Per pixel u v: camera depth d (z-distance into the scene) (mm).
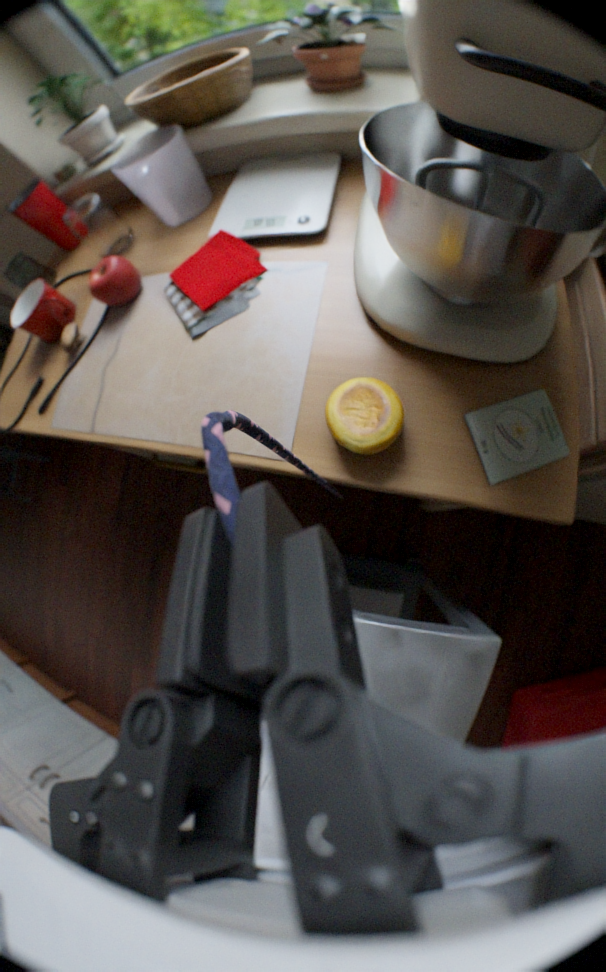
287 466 341
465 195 236
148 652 1298
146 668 1296
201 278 373
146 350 403
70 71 196
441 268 199
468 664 307
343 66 209
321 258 354
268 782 218
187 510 1300
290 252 366
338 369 337
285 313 357
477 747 924
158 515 1333
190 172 420
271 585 51
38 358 476
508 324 261
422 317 284
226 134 315
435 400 309
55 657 1455
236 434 357
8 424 483
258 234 361
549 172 148
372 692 330
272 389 352
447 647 315
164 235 428
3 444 1717
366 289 306
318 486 1181
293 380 347
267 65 279
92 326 441
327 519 1163
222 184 415
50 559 1497
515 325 259
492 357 277
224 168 411
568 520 264
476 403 298
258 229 361
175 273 382
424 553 1070
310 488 1187
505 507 284
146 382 396
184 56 234
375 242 302
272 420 348
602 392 306
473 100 70
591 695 683
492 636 313
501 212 227
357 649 56
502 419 287
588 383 339
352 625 59
